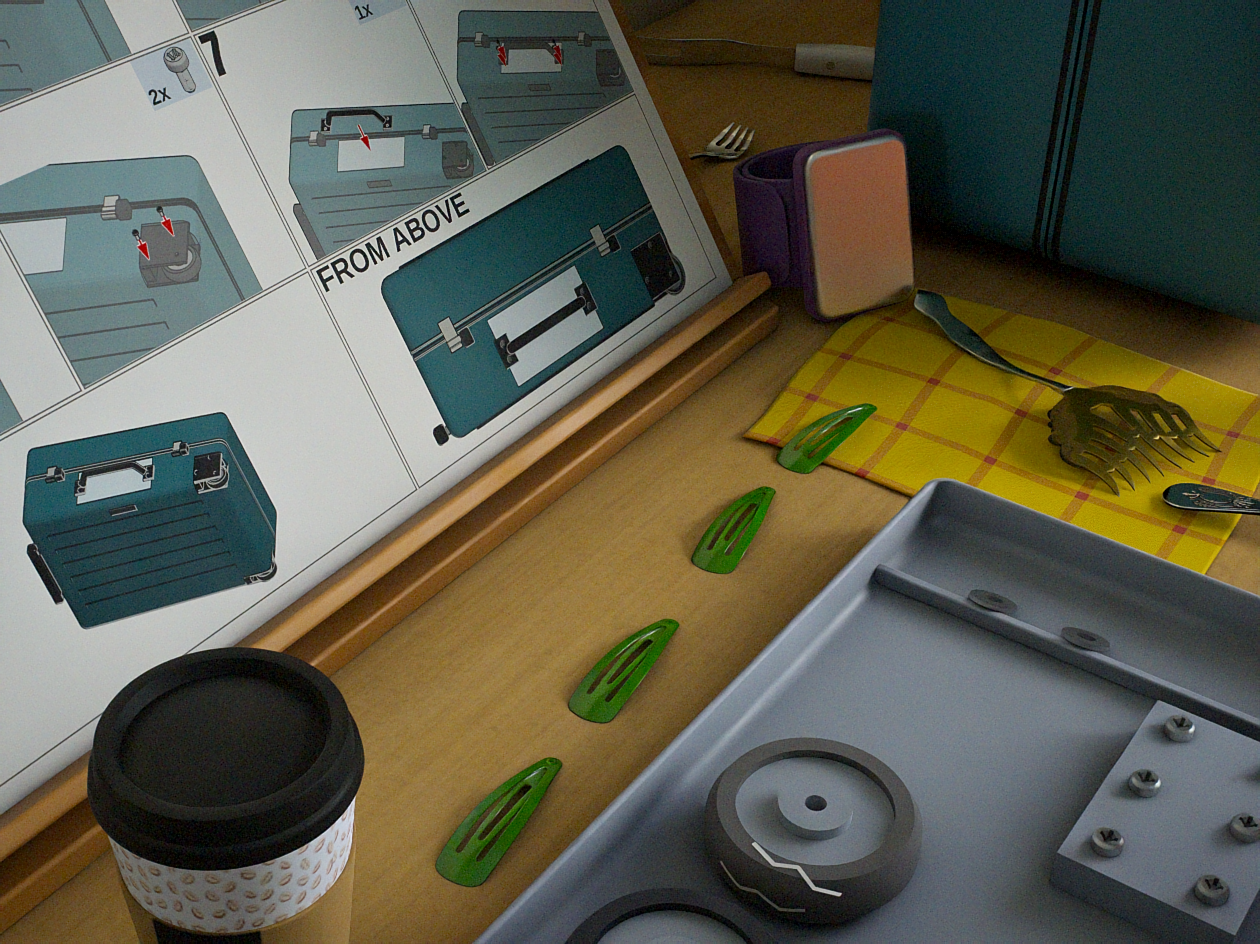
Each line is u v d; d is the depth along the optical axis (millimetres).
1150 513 686
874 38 1097
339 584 593
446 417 654
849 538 667
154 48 586
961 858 531
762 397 748
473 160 683
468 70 689
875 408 738
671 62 1048
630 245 741
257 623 582
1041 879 525
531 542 659
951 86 809
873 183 781
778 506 683
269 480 594
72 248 553
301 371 610
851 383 758
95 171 563
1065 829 542
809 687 593
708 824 518
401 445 637
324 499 609
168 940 418
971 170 823
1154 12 739
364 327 633
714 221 785
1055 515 683
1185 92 747
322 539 606
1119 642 617
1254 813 531
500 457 663
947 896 519
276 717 419
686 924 485
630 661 605
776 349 781
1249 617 614
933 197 842
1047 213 811
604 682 590
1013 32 780
